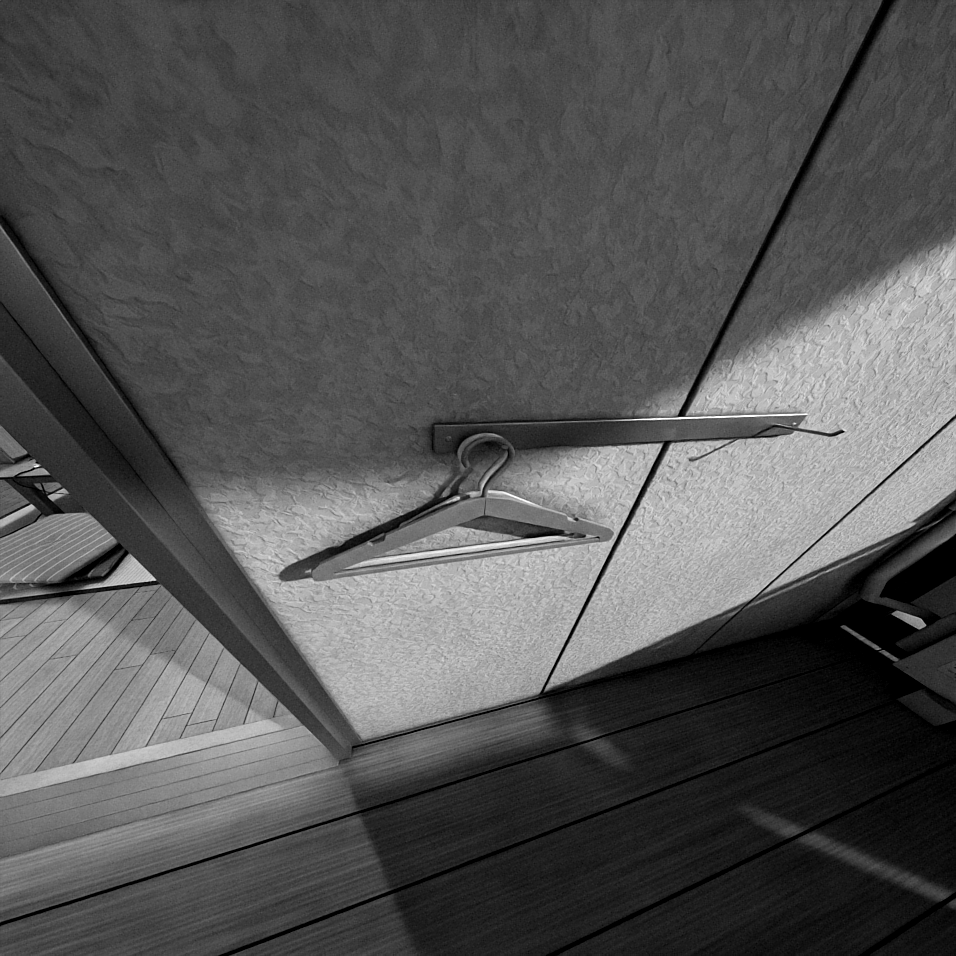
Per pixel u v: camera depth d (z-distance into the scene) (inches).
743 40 7.93
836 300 13.45
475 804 30.27
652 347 12.76
